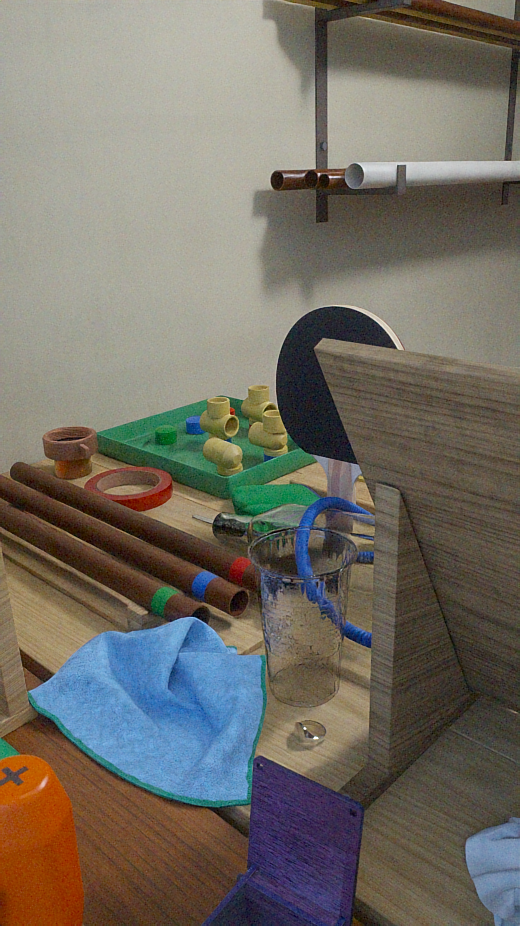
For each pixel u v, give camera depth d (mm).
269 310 1341
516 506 355
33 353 1021
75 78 973
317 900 353
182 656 562
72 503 843
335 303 1472
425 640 466
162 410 1212
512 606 423
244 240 1258
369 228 1497
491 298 1934
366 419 380
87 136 1005
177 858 431
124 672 580
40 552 782
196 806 467
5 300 974
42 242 993
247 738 500
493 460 341
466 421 333
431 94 1547
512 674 484
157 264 1139
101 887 414
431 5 1267
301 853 354
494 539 386
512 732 520
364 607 677
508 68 1744
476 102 1677
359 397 370
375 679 455
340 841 339
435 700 498
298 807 350
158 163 1098
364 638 583
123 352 1130
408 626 445
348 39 1330
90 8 966
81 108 989
